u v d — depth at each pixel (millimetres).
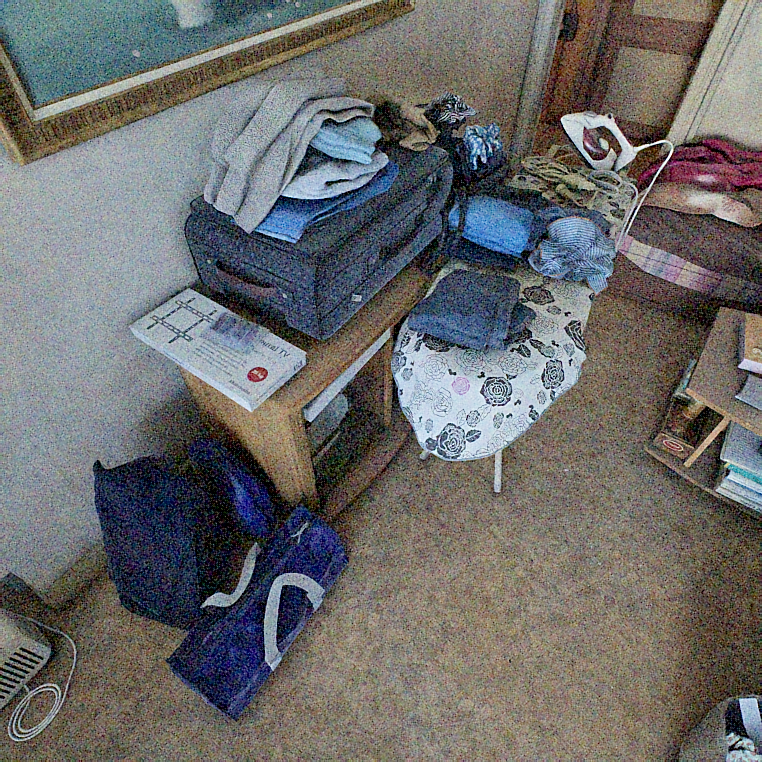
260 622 1311
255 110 1150
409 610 1507
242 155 1127
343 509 1691
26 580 1366
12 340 1066
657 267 2322
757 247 2074
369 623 1482
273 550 1441
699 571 1583
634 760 1261
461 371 1115
